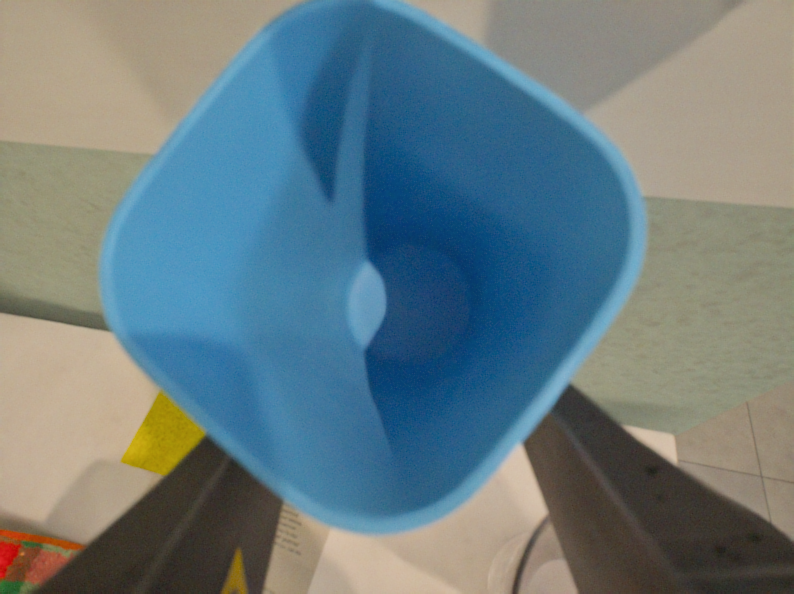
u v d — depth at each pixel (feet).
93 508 0.890
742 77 0.320
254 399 0.221
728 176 0.394
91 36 0.413
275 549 0.818
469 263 0.452
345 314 0.495
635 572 0.177
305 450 0.209
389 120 0.279
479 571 0.770
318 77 0.235
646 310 0.605
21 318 1.167
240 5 0.355
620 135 0.381
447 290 0.497
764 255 0.468
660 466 0.194
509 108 0.201
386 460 0.230
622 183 0.177
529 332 0.247
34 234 0.829
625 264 0.173
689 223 0.451
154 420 0.895
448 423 0.255
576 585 0.248
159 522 0.198
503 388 0.217
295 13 0.198
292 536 0.827
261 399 0.226
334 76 0.239
